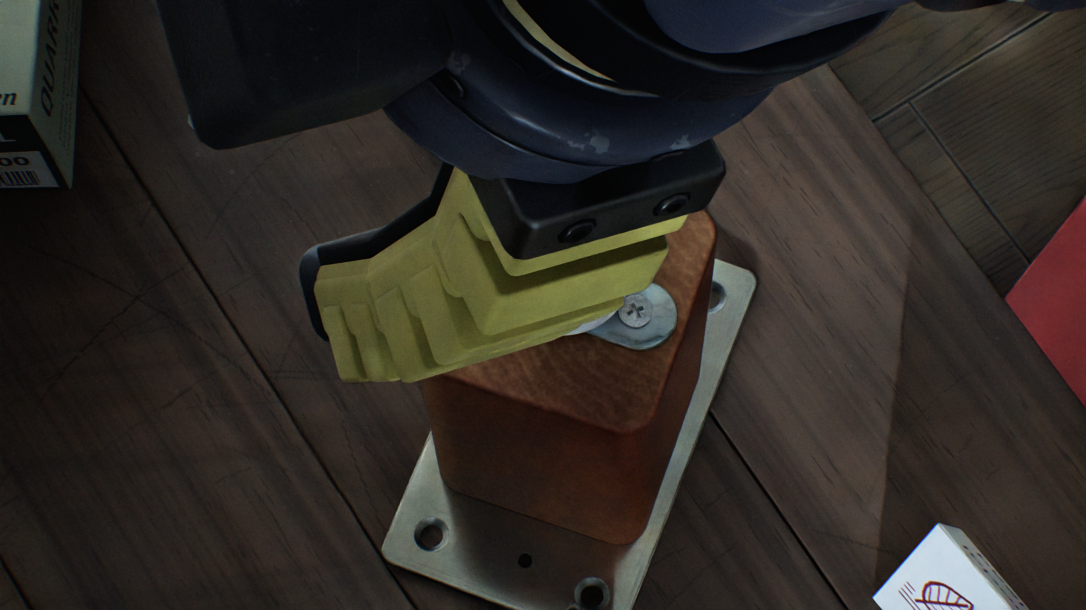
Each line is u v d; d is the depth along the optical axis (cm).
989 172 170.1
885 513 85.4
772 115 89.7
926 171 170.1
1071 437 86.1
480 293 31.1
